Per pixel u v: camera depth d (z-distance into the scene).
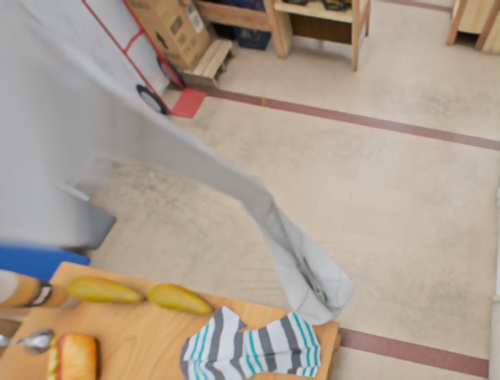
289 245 0.187
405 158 1.558
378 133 1.617
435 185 1.499
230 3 1.601
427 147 1.592
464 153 1.585
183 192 1.430
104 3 1.274
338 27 1.723
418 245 1.366
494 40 1.829
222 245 1.331
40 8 1.065
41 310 0.408
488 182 1.518
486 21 1.746
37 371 0.379
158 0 1.334
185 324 0.408
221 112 1.634
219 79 1.732
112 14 1.317
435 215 1.431
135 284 0.427
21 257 1.014
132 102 0.059
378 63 1.835
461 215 1.436
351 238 1.368
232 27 1.801
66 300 0.391
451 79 1.803
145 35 1.500
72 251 1.295
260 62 1.800
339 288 0.267
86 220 1.214
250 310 0.419
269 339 0.395
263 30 1.774
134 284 0.427
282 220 0.146
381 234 1.381
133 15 1.280
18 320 0.992
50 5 1.092
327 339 0.407
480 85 1.792
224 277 1.274
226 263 1.299
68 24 1.161
